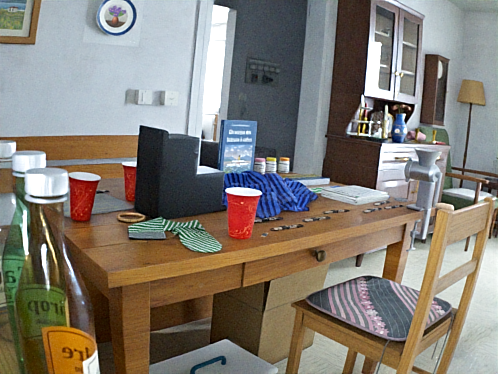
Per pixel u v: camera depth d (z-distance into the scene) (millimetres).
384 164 2799
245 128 1704
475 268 1223
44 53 1770
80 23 1844
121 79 2047
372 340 1110
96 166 2008
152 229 1012
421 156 1414
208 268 891
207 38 2290
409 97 3174
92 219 1050
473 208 1086
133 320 856
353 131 3231
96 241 898
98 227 993
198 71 2301
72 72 1879
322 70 2906
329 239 1130
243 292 1663
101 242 896
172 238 972
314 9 2893
